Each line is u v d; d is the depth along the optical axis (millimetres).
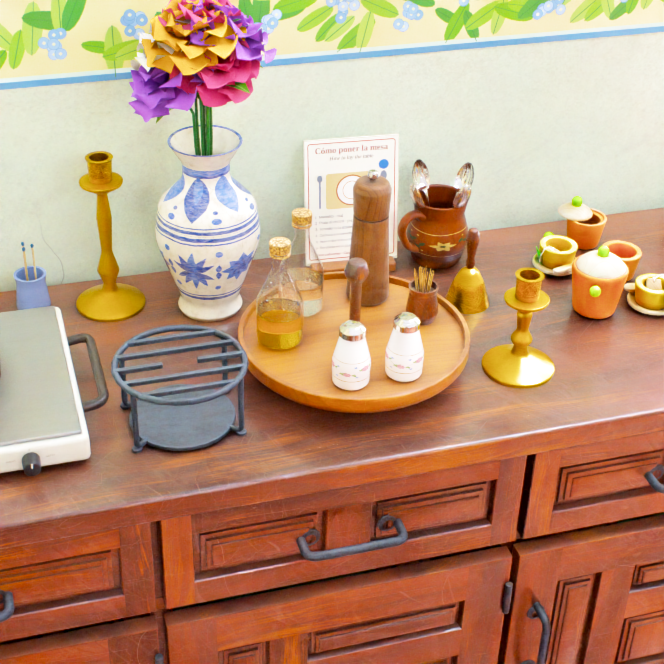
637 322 1679
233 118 1683
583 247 1833
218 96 1450
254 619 1527
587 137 1866
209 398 1376
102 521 1355
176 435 1439
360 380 1451
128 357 1435
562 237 1790
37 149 1626
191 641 1516
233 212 1562
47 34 1548
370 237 1559
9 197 1650
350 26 1659
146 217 1725
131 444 1436
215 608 1516
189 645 1519
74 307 1673
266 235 1796
